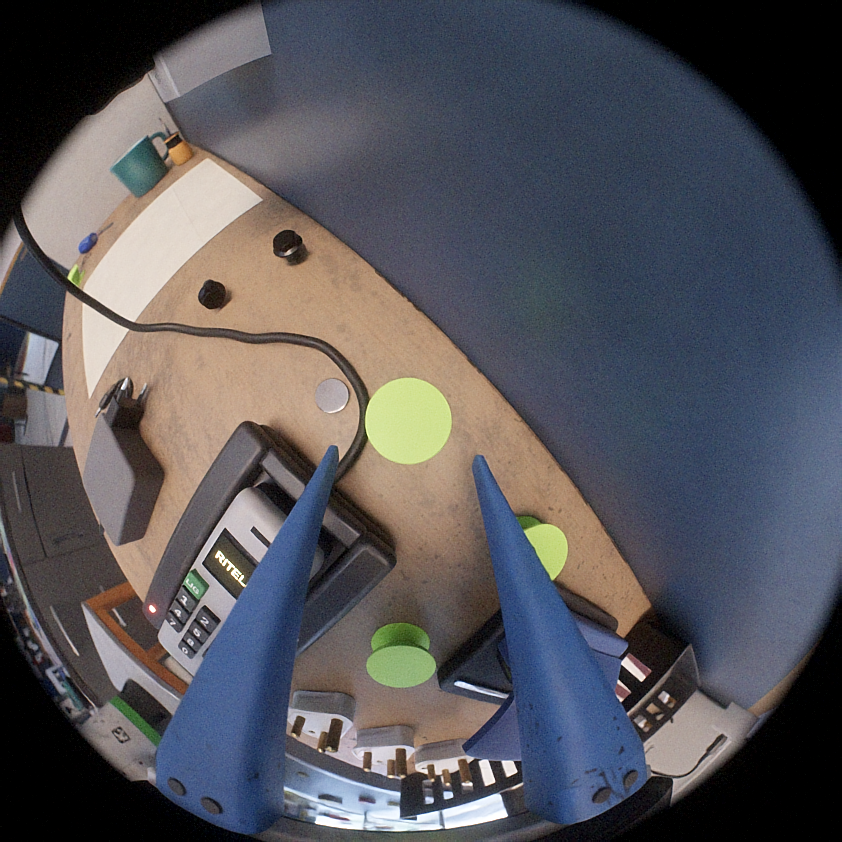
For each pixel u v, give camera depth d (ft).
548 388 0.340
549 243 0.171
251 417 0.434
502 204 0.171
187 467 0.413
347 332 0.460
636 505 0.318
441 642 0.424
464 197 0.192
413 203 0.247
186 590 0.247
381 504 0.440
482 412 0.467
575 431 0.353
